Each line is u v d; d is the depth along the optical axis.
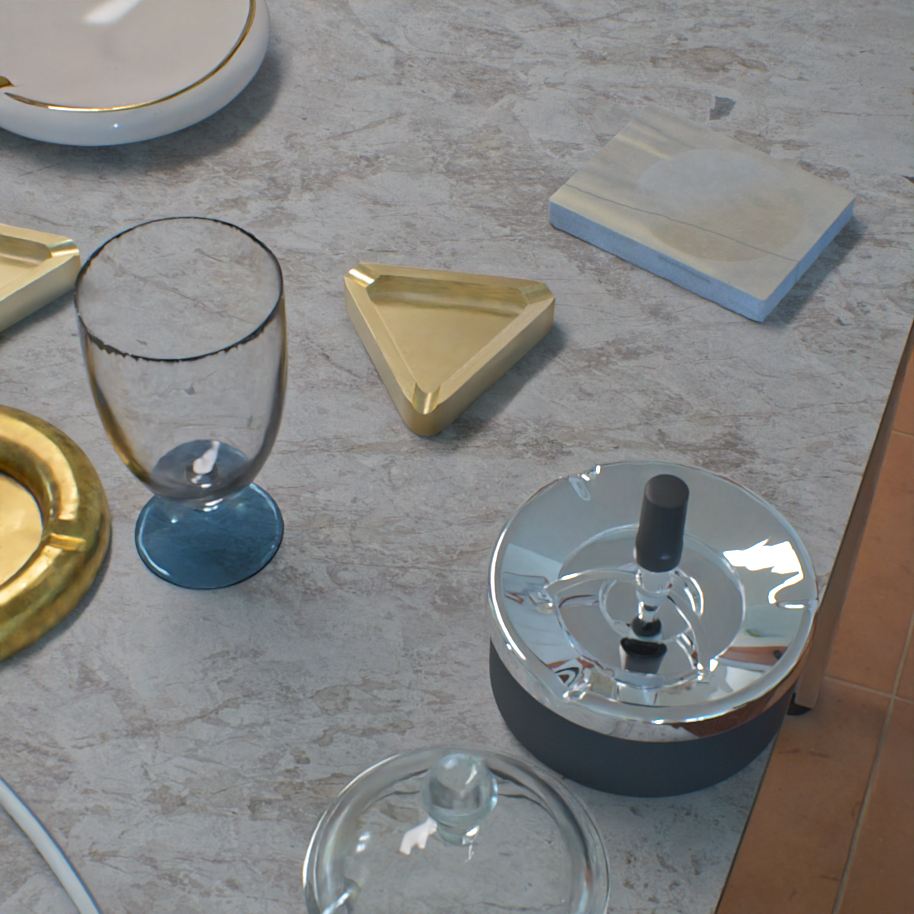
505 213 0.978
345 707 0.775
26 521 0.831
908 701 1.761
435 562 0.826
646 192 0.966
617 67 1.063
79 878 0.711
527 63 1.064
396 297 0.924
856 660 1.791
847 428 0.882
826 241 0.959
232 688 0.780
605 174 0.975
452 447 0.870
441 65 1.062
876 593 1.844
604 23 1.091
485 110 1.035
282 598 0.811
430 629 0.802
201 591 0.813
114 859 0.725
